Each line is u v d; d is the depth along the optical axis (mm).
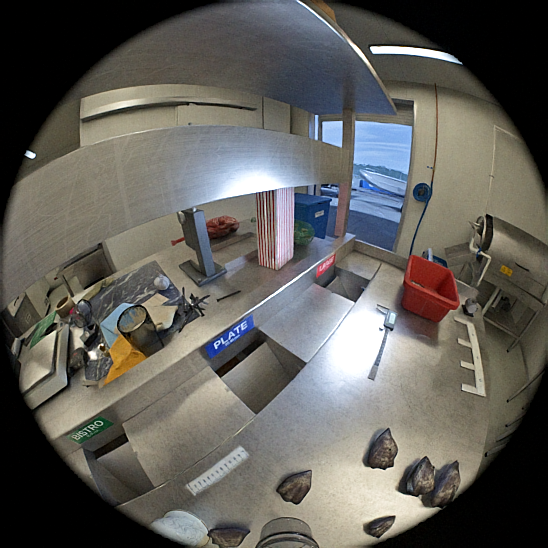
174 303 508
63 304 429
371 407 263
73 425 110
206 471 171
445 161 1294
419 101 1073
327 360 362
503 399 520
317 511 116
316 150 409
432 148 1329
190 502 114
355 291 672
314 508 121
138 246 1554
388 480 137
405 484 119
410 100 1149
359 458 186
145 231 1559
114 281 609
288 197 571
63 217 107
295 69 228
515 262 721
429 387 266
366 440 212
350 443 213
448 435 163
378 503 105
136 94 775
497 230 829
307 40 121
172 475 149
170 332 415
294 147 351
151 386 248
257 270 662
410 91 1059
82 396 208
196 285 590
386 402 265
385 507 94
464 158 1086
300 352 382
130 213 182
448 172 1334
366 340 397
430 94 909
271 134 292
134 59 78
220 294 551
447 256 1562
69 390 201
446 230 1670
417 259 550
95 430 147
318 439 227
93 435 141
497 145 633
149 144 159
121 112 787
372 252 741
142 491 140
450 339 355
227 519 100
